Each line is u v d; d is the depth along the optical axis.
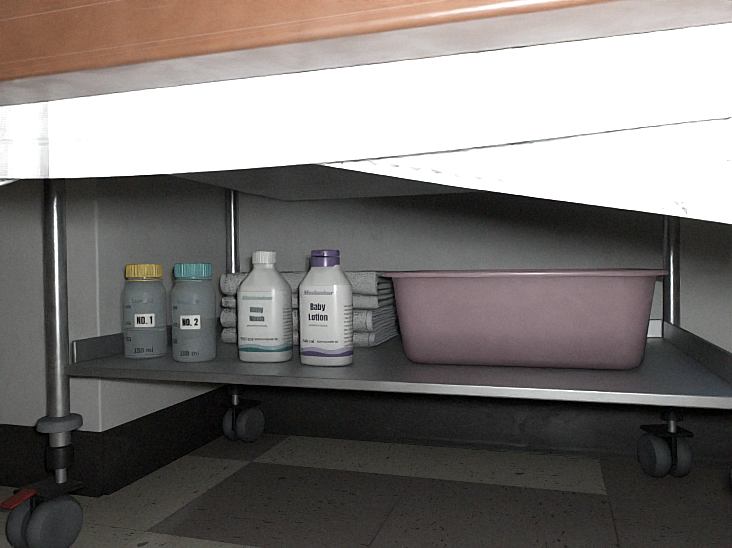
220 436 1.284
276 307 0.778
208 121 0.220
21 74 0.208
